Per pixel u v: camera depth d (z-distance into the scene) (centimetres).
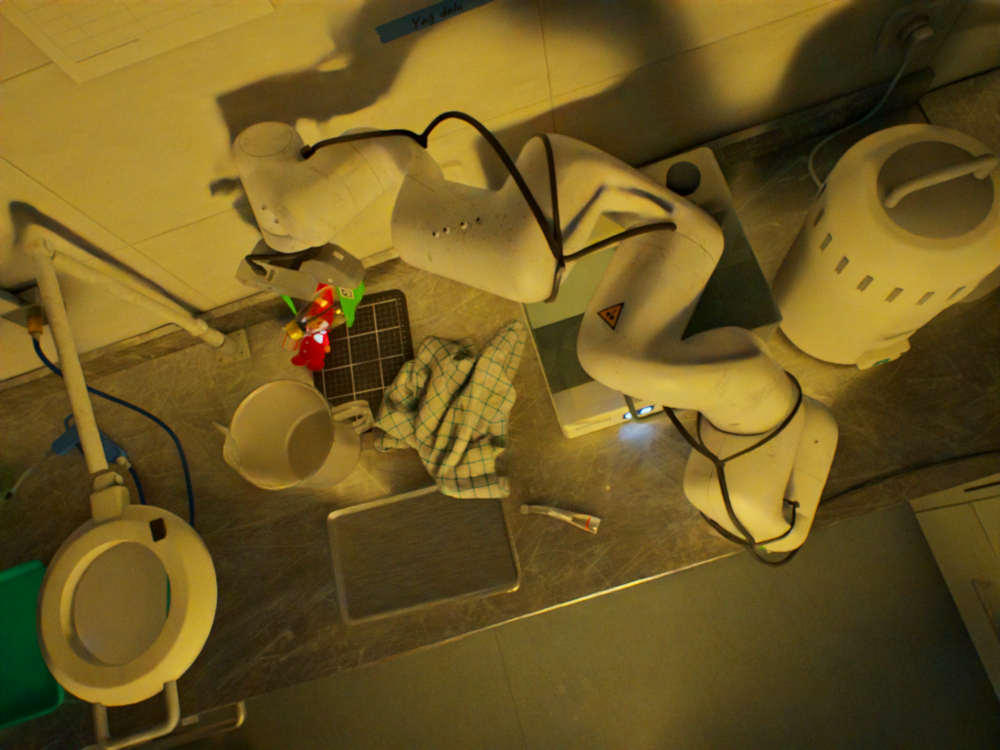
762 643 180.3
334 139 71.6
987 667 161.3
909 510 183.4
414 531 110.2
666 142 110.1
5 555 119.4
